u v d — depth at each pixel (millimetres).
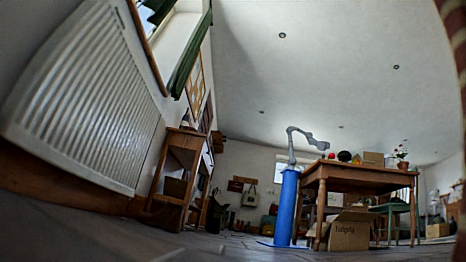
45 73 407
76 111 560
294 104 3557
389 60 2230
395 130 3579
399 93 2680
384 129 3639
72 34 473
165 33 1875
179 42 1812
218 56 2881
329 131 4136
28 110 367
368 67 2443
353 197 4708
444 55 1818
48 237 247
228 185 4766
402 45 1970
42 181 502
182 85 1683
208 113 3700
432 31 1640
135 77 907
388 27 1843
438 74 2102
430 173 4739
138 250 454
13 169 381
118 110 818
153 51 1750
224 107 4076
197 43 1832
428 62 2015
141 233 754
